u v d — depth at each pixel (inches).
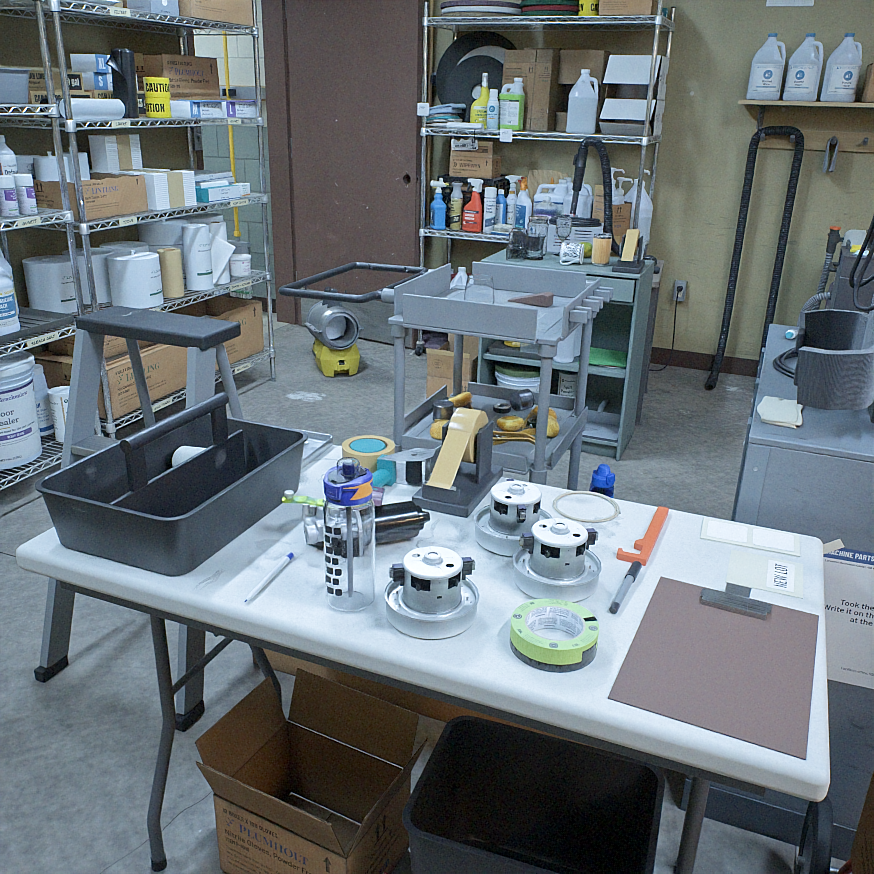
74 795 71.31
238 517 53.86
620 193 167.18
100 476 56.34
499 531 53.80
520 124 175.64
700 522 58.31
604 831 58.59
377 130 185.51
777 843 68.51
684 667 43.07
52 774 73.43
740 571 52.22
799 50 156.69
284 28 192.31
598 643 44.99
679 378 183.86
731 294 178.15
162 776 62.81
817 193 169.22
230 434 62.93
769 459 58.51
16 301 123.97
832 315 65.50
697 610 47.95
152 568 50.20
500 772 60.07
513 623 44.03
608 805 57.81
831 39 159.44
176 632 93.11
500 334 78.30
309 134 195.69
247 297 224.04
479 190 179.04
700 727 39.08
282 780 69.98
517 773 59.59
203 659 65.91
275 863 60.70
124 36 146.15
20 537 111.83
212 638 92.26
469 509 57.93
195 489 57.49
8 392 114.47
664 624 46.58
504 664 43.12
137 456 51.34
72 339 135.05
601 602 48.68
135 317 79.90
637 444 147.74
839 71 154.27
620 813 57.68
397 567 45.31
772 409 62.49
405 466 62.87
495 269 96.65
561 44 178.09
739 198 175.06
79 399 80.43
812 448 57.12
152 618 59.13
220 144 218.07
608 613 47.65
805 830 63.64
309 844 58.01
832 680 62.34
